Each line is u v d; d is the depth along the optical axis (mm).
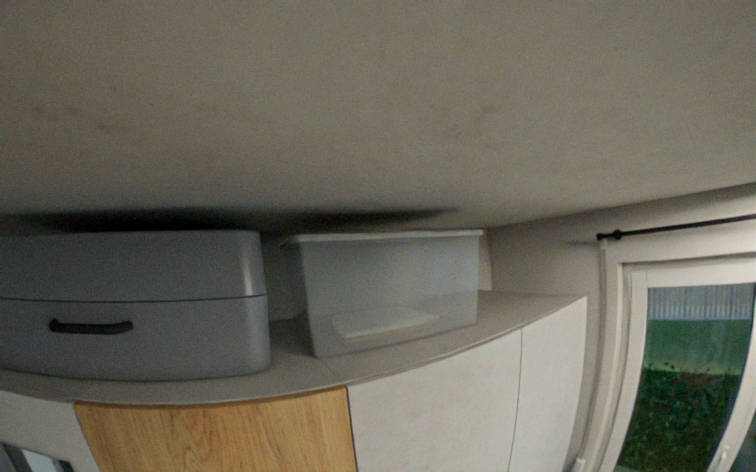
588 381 880
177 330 379
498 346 565
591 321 913
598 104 171
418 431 450
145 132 171
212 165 274
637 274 788
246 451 313
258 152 260
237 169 299
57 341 249
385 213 735
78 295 288
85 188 247
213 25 92
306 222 801
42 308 239
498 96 180
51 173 172
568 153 296
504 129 238
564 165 347
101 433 206
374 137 253
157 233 383
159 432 257
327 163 316
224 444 300
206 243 425
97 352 294
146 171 250
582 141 253
